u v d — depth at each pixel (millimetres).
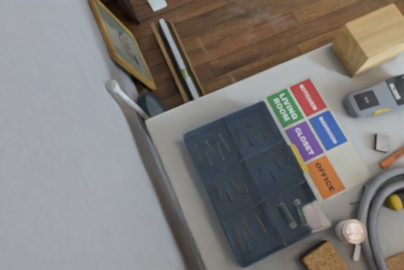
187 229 1188
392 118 740
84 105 354
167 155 713
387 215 680
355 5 1701
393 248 661
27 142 169
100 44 974
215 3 1699
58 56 329
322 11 1689
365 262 654
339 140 723
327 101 751
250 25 1663
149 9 1686
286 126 731
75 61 416
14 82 186
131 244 297
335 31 1656
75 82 359
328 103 750
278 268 650
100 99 492
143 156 804
